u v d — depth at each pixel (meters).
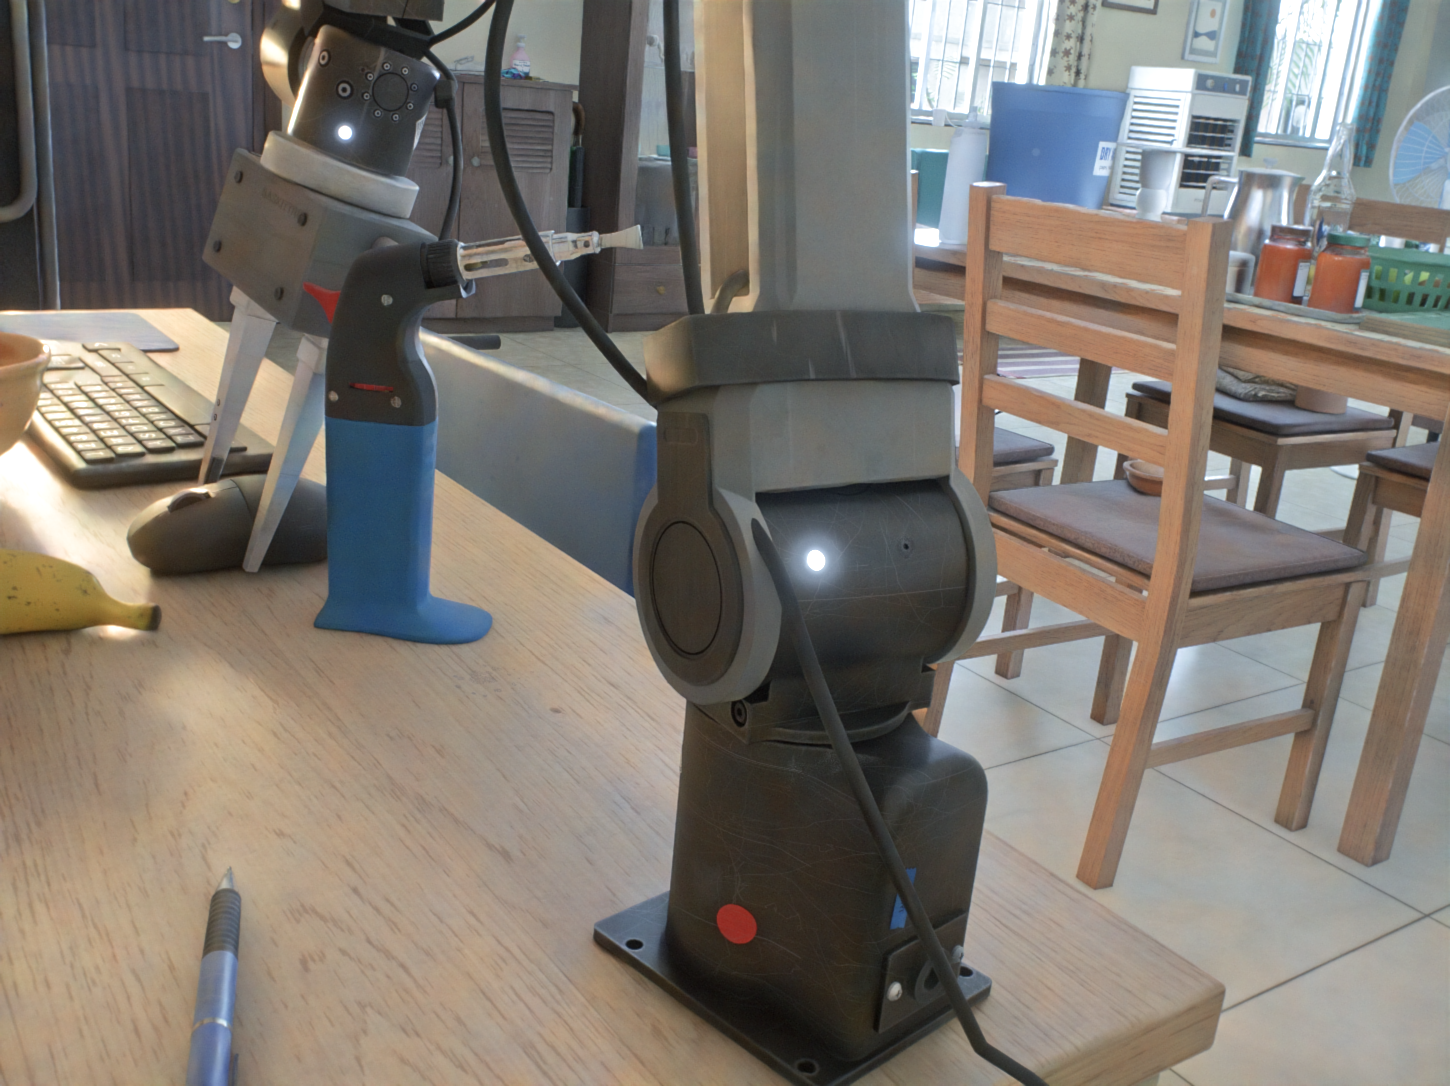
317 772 0.513
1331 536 3.064
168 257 5.022
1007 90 2.593
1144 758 1.884
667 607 0.380
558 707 0.583
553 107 5.299
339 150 0.635
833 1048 0.380
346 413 0.614
